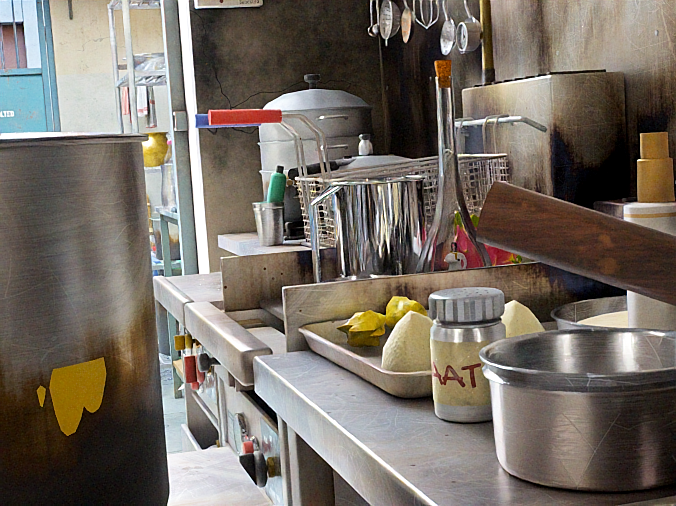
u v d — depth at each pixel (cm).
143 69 494.9
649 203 95.5
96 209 69.9
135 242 74.3
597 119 173.8
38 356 67.0
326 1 287.4
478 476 69.9
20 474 66.6
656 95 167.5
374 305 120.8
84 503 69.4
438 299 82.7
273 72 285.0
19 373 66.3
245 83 283.2
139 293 74.6
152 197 648.7
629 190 177.4
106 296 70.8
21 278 66.1
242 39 282.0
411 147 274.0
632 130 174.9
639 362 76.1
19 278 66.0
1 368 65.7
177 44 295.3
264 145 258.4
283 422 118.1
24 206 65.9
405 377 90.4
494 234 45.6
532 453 66.6
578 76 172.3
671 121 164.3
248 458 125.7
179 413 430.6
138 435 73.8
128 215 73.4
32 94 637.2
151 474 75.5
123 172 72.9
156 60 491.5
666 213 94.2
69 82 630.3
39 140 66.0
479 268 124.1
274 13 283.8
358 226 140.0
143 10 638.6
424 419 84.8
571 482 65.2
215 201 283.5
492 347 73.7
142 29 639.3
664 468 64.6
